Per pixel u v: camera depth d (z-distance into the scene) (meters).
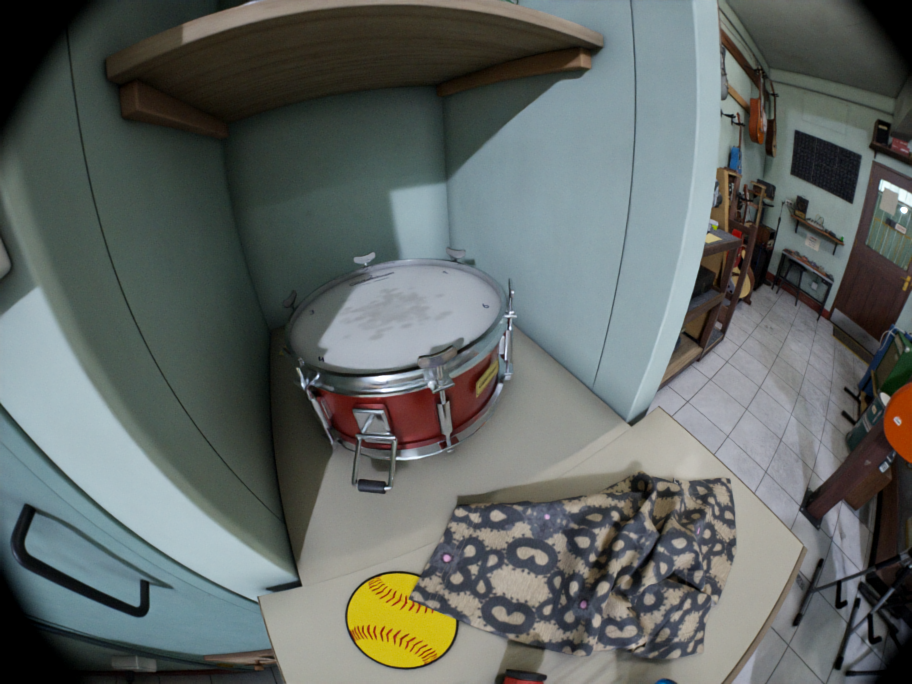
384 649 0.176
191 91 0.134
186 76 0.103
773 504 0.847
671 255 0.256
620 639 0.165
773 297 2.435
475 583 0.232
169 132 0.148
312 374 0.293
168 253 0.174
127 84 0.059
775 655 0.333
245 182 0.409
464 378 0.327
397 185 0.565
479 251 0.586
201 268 0.254
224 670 0.368
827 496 0.640
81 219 0.058
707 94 0.156
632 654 0.156
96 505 0.079
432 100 0.491
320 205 0.511
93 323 0.073
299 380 0.290
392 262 0.480
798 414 1.203
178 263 0.194
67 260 0.052
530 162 0.379
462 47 0.238
